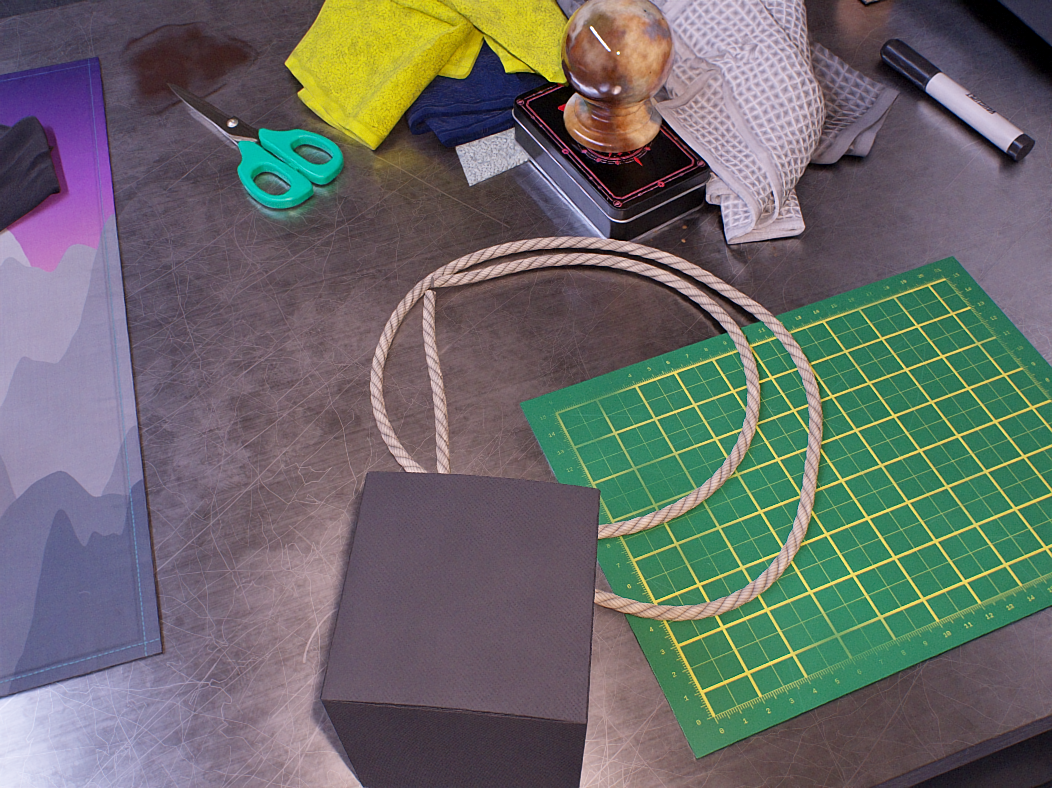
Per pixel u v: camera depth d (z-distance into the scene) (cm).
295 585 54.7
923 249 68.0
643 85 63.8
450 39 73.9
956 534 55.6
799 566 54.6
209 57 80.5
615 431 59.7
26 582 54.7
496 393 61.7
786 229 68.3
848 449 58.8
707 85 70.6
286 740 50.0
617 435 59.5
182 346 64.1
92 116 76.3
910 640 52.2
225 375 62.7
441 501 43.6
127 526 56.6
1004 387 61.1
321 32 77.7
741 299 64.6
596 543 42.8
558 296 66.0
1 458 59.2
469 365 62.9
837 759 49.1
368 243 68.9
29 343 64.0
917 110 75.9
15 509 57.3
